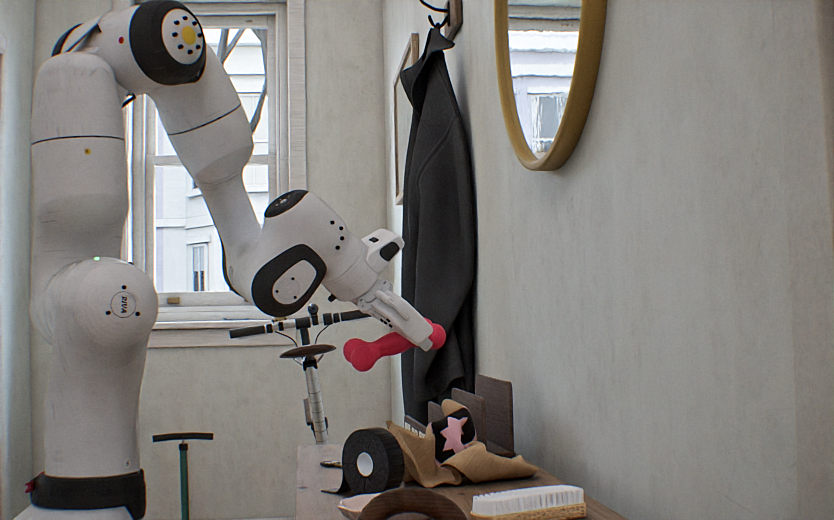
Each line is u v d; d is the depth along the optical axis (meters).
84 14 3.954
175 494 3.856
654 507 1.001
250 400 3.924
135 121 4.047
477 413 1.491
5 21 3.501
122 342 1.030
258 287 1.358
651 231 1.005
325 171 4.033
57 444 1.062
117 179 1.108
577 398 1.287
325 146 4.041
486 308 1.913
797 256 0.671
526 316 1.575
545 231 1.444
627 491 1.087
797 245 0.670
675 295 0.942
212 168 1.296
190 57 1.154
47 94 1.084
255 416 3.921
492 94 1.817
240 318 4.042
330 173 4.035
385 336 1.511
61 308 1.033
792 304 0.679
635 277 1.057
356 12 4.101
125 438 1.086
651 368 1.010
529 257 1.548
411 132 2.187
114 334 1.020
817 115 0.638
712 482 0.856
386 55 3.949
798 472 0.669
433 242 2.045
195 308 4.021
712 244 0.854
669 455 0.960
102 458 1.064
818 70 0.635
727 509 0.823
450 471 1.282
